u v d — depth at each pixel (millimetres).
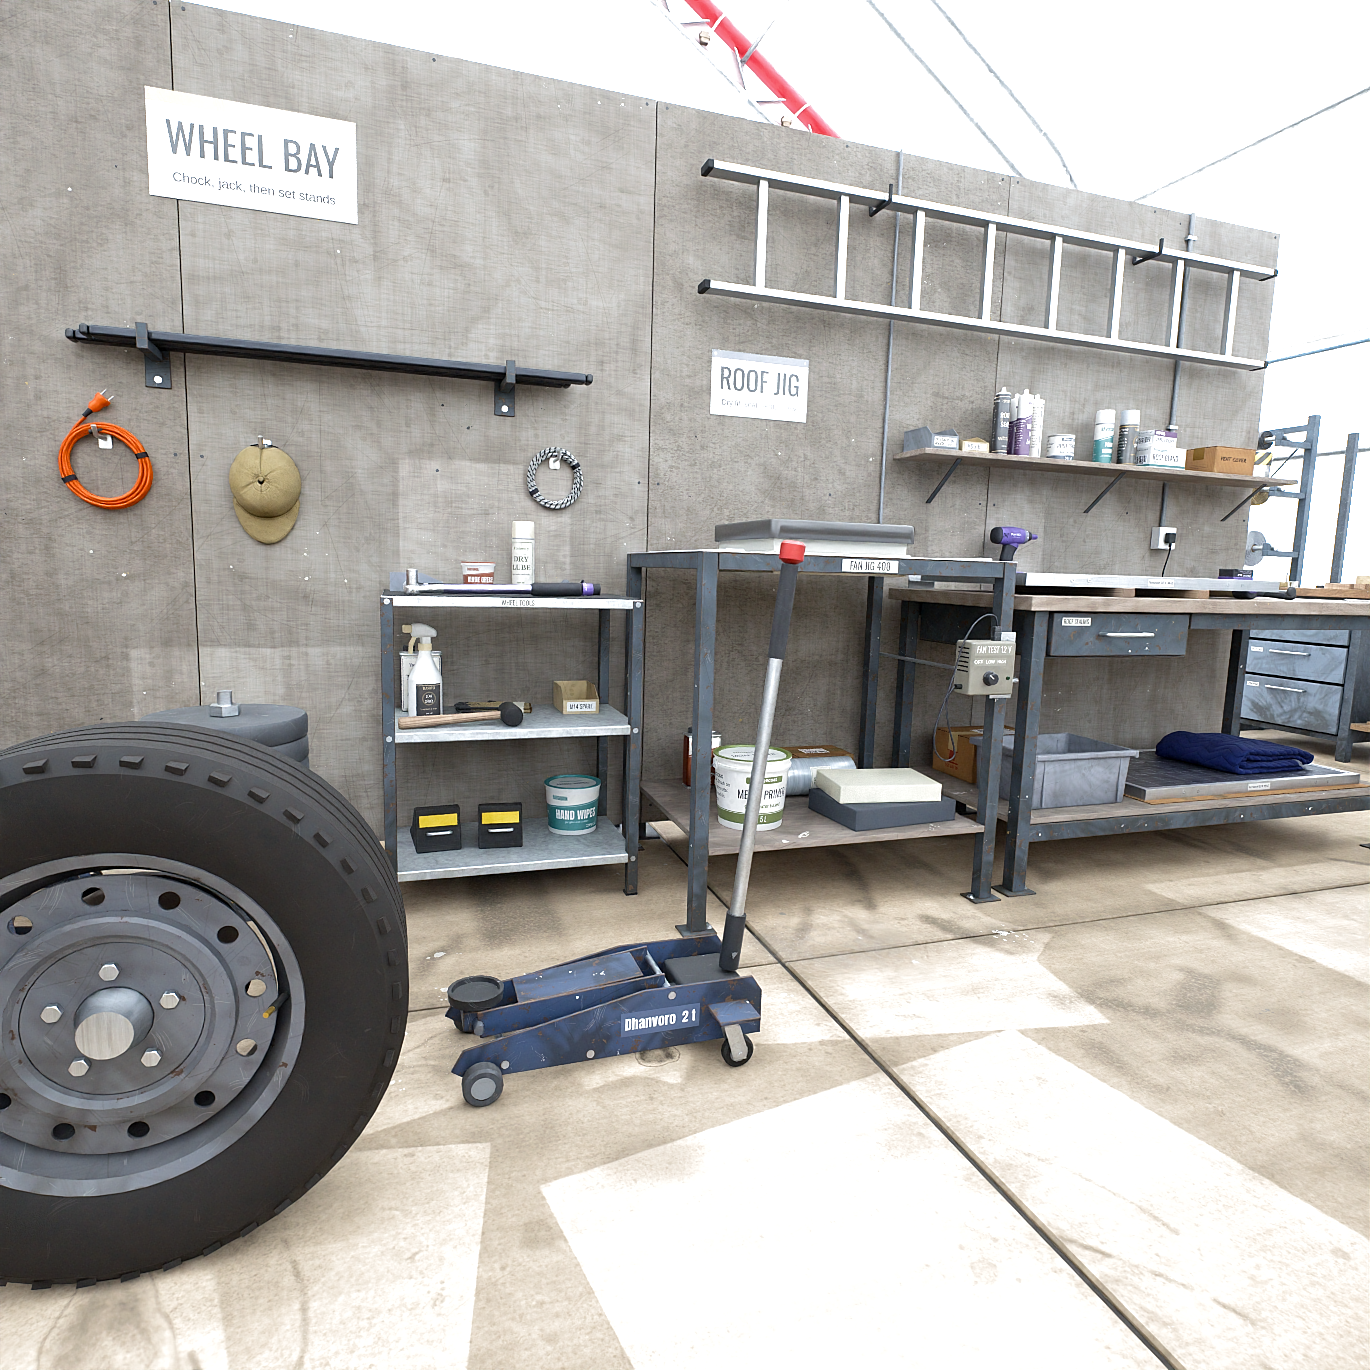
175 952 1047
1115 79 6293
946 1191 1265
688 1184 1265
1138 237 3170
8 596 2203
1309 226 5624
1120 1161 1341
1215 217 6251
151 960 1042
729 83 7933
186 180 2202
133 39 2128
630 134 2542
